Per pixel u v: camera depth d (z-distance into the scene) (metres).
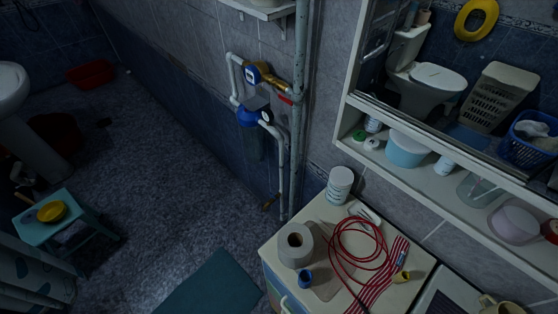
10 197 1.623
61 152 2.133
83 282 1.512
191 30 1.208
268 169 1.414
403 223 0.799
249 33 0.875
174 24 1.323
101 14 2.594
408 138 0.512
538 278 0.399
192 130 2.297
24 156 1.757
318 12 0.620
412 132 0.431
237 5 0.659
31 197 1.882
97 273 1.545
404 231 0.816
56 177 1.977
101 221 1.775
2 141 1.628
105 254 1.621
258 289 1.464
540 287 0.566
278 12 0.612
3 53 2.475
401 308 0.670
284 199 1.475
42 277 1.051
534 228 0.415
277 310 1.245
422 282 0.712
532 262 0.412
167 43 1.560
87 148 2.257
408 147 0.496
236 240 1.670
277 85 0.801
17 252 0.994
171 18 1.310
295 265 0.706
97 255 1.618
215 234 1.700
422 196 0.488
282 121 1.022
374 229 0.796
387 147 0.552
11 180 1.774
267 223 1.747
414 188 0.510
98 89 2.866
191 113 2.013
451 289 0.698
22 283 0.961
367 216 0.844
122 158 2.169
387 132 0.618
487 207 0.479
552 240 0.427
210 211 1.815
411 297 0.687
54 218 1.305
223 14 0.932
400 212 0.782
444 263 0.756
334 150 0.866
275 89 0.794
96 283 1.507
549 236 0.429
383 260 0.753
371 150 0.571
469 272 0.701
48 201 1.432
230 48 1.025
